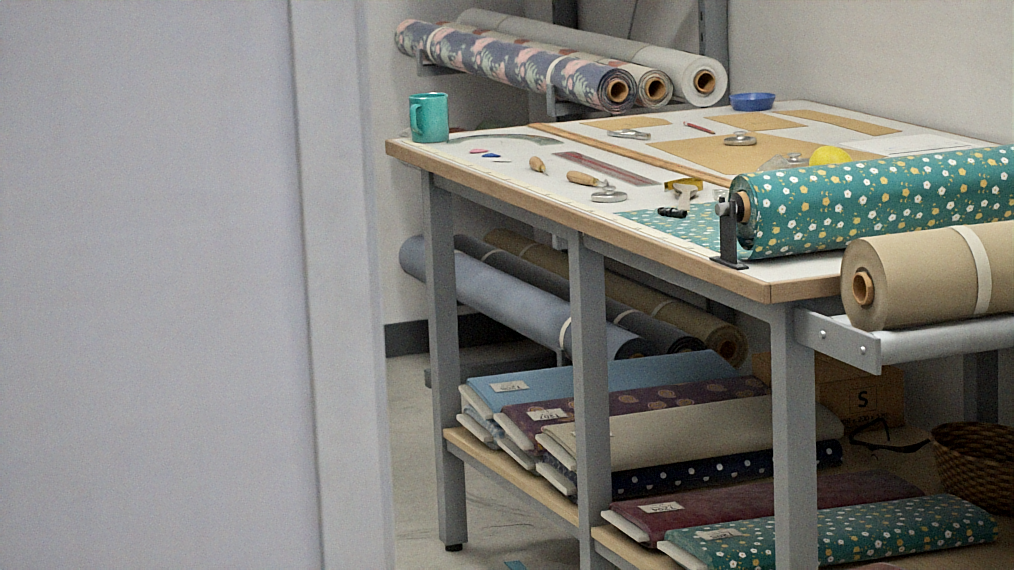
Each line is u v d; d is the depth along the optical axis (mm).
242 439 2302
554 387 5290
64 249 2211
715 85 5757
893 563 4397
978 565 4367
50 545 2253
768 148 5007
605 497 4678
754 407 5014
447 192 5323
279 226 2279
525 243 6996
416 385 6961
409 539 5583
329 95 2261
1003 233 3722
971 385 4951
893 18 5311
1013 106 4917
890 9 5318
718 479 4890
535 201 4576
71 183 2203
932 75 5189
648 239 4130
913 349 3640
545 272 6599
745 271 3844
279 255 2284
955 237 3697
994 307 3706
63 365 2229
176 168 2235
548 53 6038
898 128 5201
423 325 7319
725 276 3866
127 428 2260
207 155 2243
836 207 3891
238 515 2313
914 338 3641
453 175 4974
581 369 4621
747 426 4922
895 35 5311
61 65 2181
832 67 5585
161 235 2241
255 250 2275
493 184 4769
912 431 5233
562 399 5157
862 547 4377
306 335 2307
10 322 2205
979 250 3684
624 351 5778
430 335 5407
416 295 7300
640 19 6519
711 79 5754
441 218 5328
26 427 2226
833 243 3934
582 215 4377
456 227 7309
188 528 2298
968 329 3674
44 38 2172
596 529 4663
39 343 2217
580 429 4659
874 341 3605
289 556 2339
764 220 3850
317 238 2281
